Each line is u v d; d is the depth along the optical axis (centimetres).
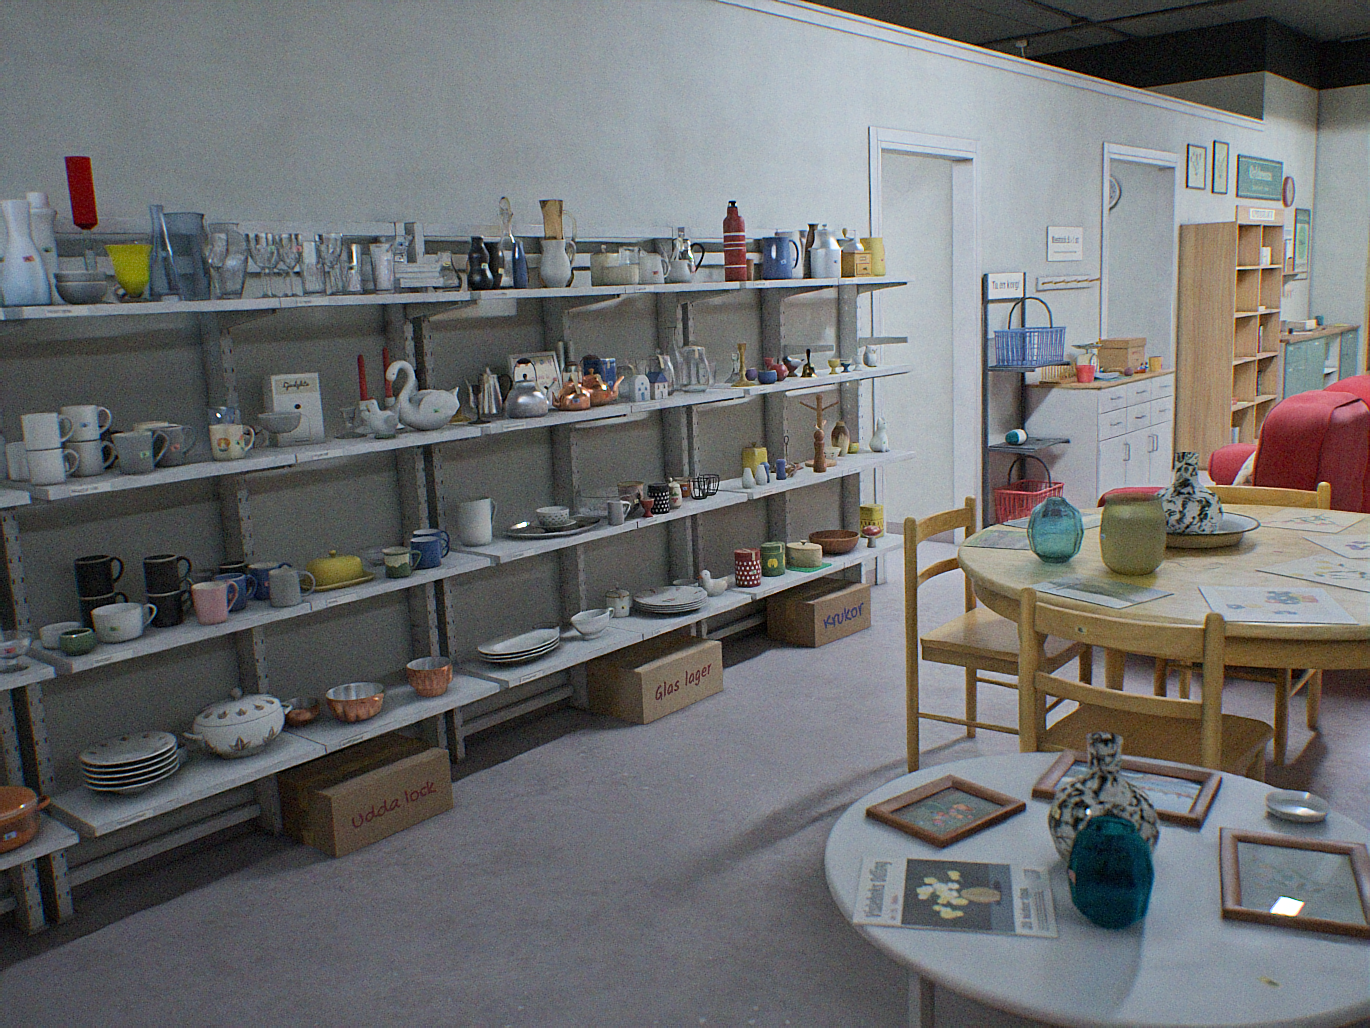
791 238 482.8
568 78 417.7
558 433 422.1
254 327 336.5
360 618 370.9
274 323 341.0
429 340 370.0
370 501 370.2
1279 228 945.3
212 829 335.5
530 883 309.3
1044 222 711.0
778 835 330.3
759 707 432.0
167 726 326.7
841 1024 244.5
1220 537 323.3
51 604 301.2
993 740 391.5
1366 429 459.0
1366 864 182.6
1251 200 1004.9
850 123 550.2
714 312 487.7
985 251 658.4
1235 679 439.4
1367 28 1066.8
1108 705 253.1
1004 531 357.9
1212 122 917.2
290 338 345.2
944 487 684.7
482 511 374.4
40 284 261.8
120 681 316.0
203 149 321.3
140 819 283.5
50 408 297.3
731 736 405.1
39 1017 259.4
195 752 319.6
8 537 283.1
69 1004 263.8
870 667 471.6
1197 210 907.8
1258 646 258.6
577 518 408.4
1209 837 196.8
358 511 367.2
